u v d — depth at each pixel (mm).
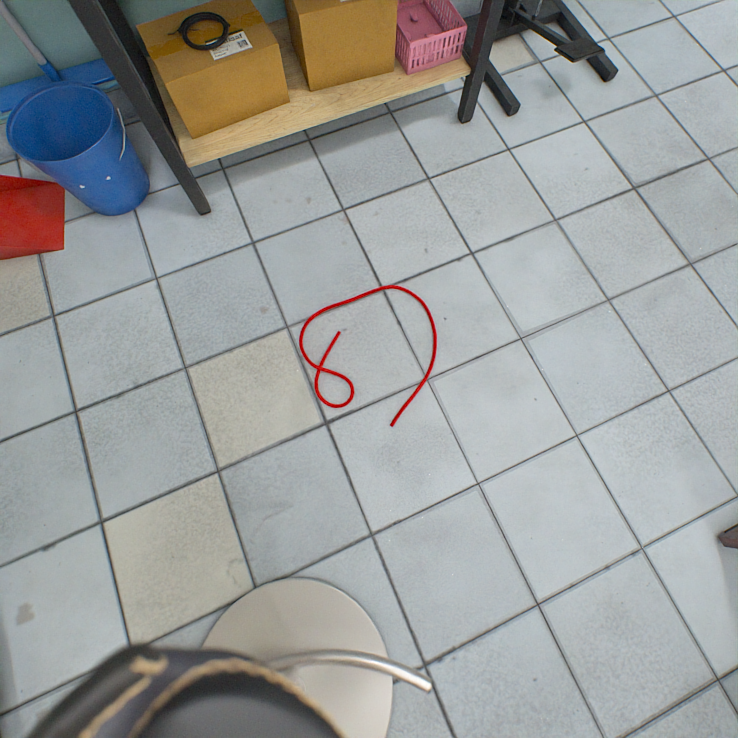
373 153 1340
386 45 1126
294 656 630
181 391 1098
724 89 1444
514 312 1180
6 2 1008
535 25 1389
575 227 1268
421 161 1333
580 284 1210
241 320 1161
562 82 1443
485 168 1329
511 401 1103
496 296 1194
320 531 1001
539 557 990
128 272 1200
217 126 1123
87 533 992
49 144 1155
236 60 1001
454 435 1074
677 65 1475
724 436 1083
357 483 1035
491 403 1100
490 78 1399
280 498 1022
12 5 1017
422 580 972
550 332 1163
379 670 624
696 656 934
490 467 1051
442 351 1142
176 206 1270
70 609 944
